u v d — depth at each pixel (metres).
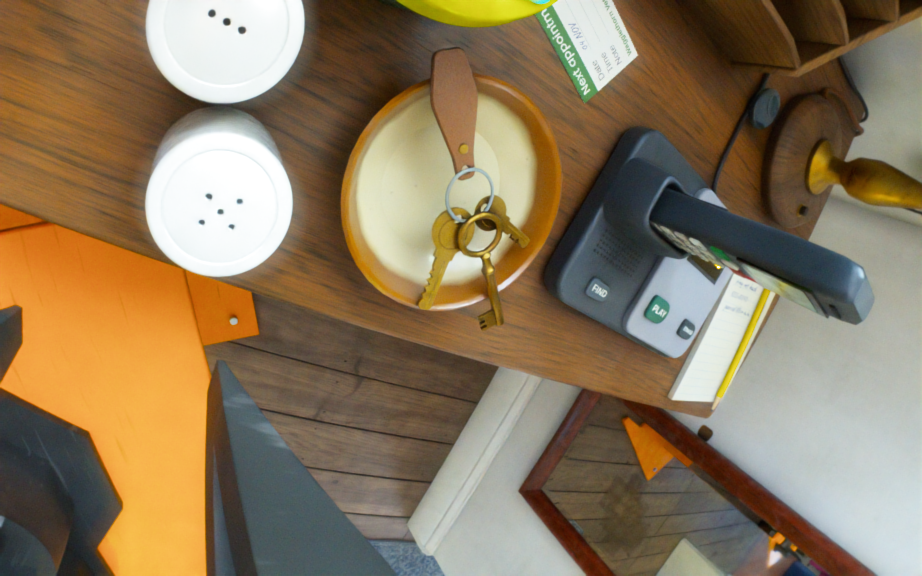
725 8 0.291
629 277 0.352
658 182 0.293
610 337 0.401
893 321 0.714
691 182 0.348
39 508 0.289
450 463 1.492
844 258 0.201
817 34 0.287
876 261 0.766
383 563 0.061
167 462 0.387
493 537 1.281
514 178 0.295
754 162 0.412
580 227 0.324
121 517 0.382
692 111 0.355
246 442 0.074
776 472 0.799
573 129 0.313
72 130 0.191
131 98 0.199
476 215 0.261
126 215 0.216
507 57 0.275
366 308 0.294
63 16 0.172
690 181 0.347
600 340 0.397
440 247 0.262
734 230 0.252
